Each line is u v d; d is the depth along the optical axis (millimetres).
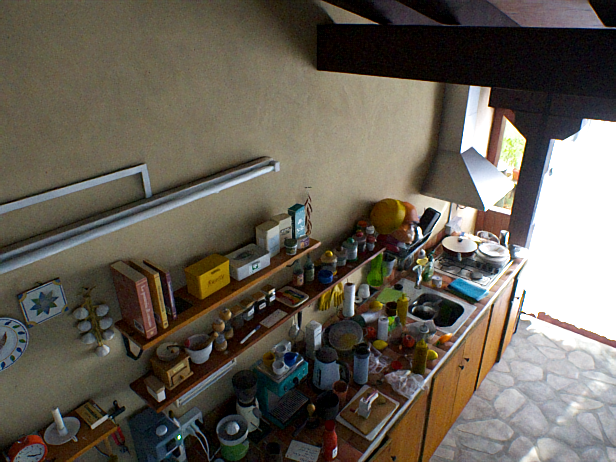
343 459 2160
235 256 2012
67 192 1432
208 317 2101
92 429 1610
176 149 1709
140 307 1566
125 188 1596
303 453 2189
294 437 2274
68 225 1468
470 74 1720
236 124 1898
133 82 1507
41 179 1375
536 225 4187
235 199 2017
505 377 3826
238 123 1904
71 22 1315
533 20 2188
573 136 3733
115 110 1488
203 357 1923
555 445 3241
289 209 2199
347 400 2476
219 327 1964
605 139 3590
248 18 1788
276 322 2193
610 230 3771
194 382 1857
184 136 1720
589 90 1489
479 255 3672
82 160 1453
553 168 3912
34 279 1445
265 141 2055
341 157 2550
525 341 4222
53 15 1275
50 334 1539
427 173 3481
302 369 2289
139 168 1600
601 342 4184
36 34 1257
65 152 1405
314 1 2038
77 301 1580
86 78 1390
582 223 3930
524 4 1922
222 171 1908
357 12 1872
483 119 4072
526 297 4487
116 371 1791
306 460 2156
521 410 3522
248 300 2188
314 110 2255
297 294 2375
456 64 1741
